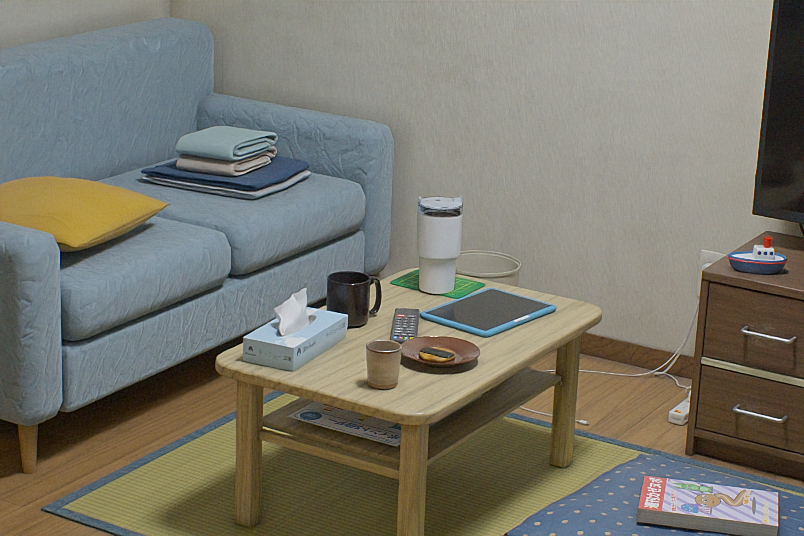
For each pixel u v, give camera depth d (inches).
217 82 201.81
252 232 168.82
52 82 175.04
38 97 173.74
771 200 160.85
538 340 145.40
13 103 170.91
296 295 141.15
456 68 185.15
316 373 136.33
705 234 174.88
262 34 197.00
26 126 173.06
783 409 154.80
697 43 170.65
